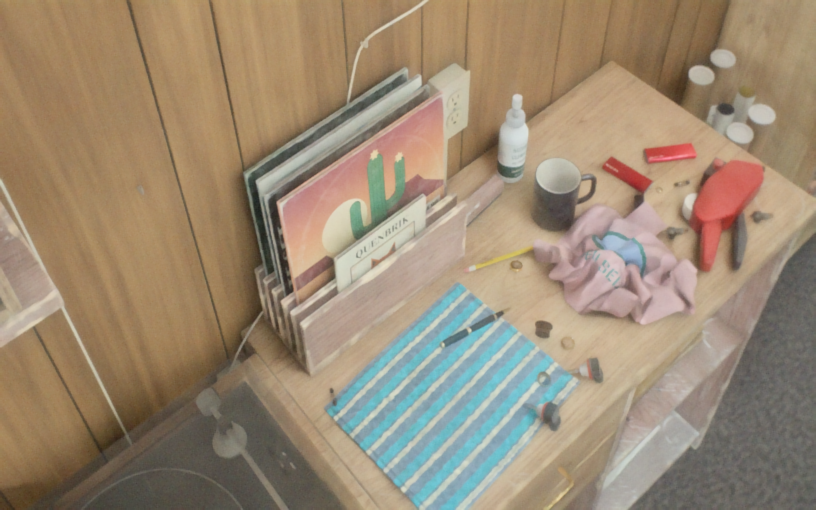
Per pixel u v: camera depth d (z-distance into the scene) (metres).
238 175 1.274
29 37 0.937
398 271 1.421
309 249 1.307
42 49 0.955
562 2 1.594
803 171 2.126
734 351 1.923
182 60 1.090
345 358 1.441
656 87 2.067
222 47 1.122
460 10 1.407
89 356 1.276
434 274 1.509
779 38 2.006
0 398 1.203
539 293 1.493
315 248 1.315
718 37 2.146
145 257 1.240
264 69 1.192
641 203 1.568
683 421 2.196
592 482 1.724
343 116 1.319
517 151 1.586
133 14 1.008
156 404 1.448
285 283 1.356
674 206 1.588
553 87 1.743
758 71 2.095
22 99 0.972
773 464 2.186
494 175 1.615
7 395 1.209
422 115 1.316
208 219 1.283
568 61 1.726
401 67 1.387
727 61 2.047
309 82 1.265
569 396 1.373
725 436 2.239
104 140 1.079
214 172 1.238
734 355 1.929
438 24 1.389
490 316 1.452
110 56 1.017
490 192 1.592
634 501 2.085
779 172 2.186
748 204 1.571
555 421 1.330
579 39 1.707
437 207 1.449
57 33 0.956
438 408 1.370
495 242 1.565
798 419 2.254
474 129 1.633
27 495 1.356
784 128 2.112
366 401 1.386
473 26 1.454
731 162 1.588
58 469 1.372
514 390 1.381
